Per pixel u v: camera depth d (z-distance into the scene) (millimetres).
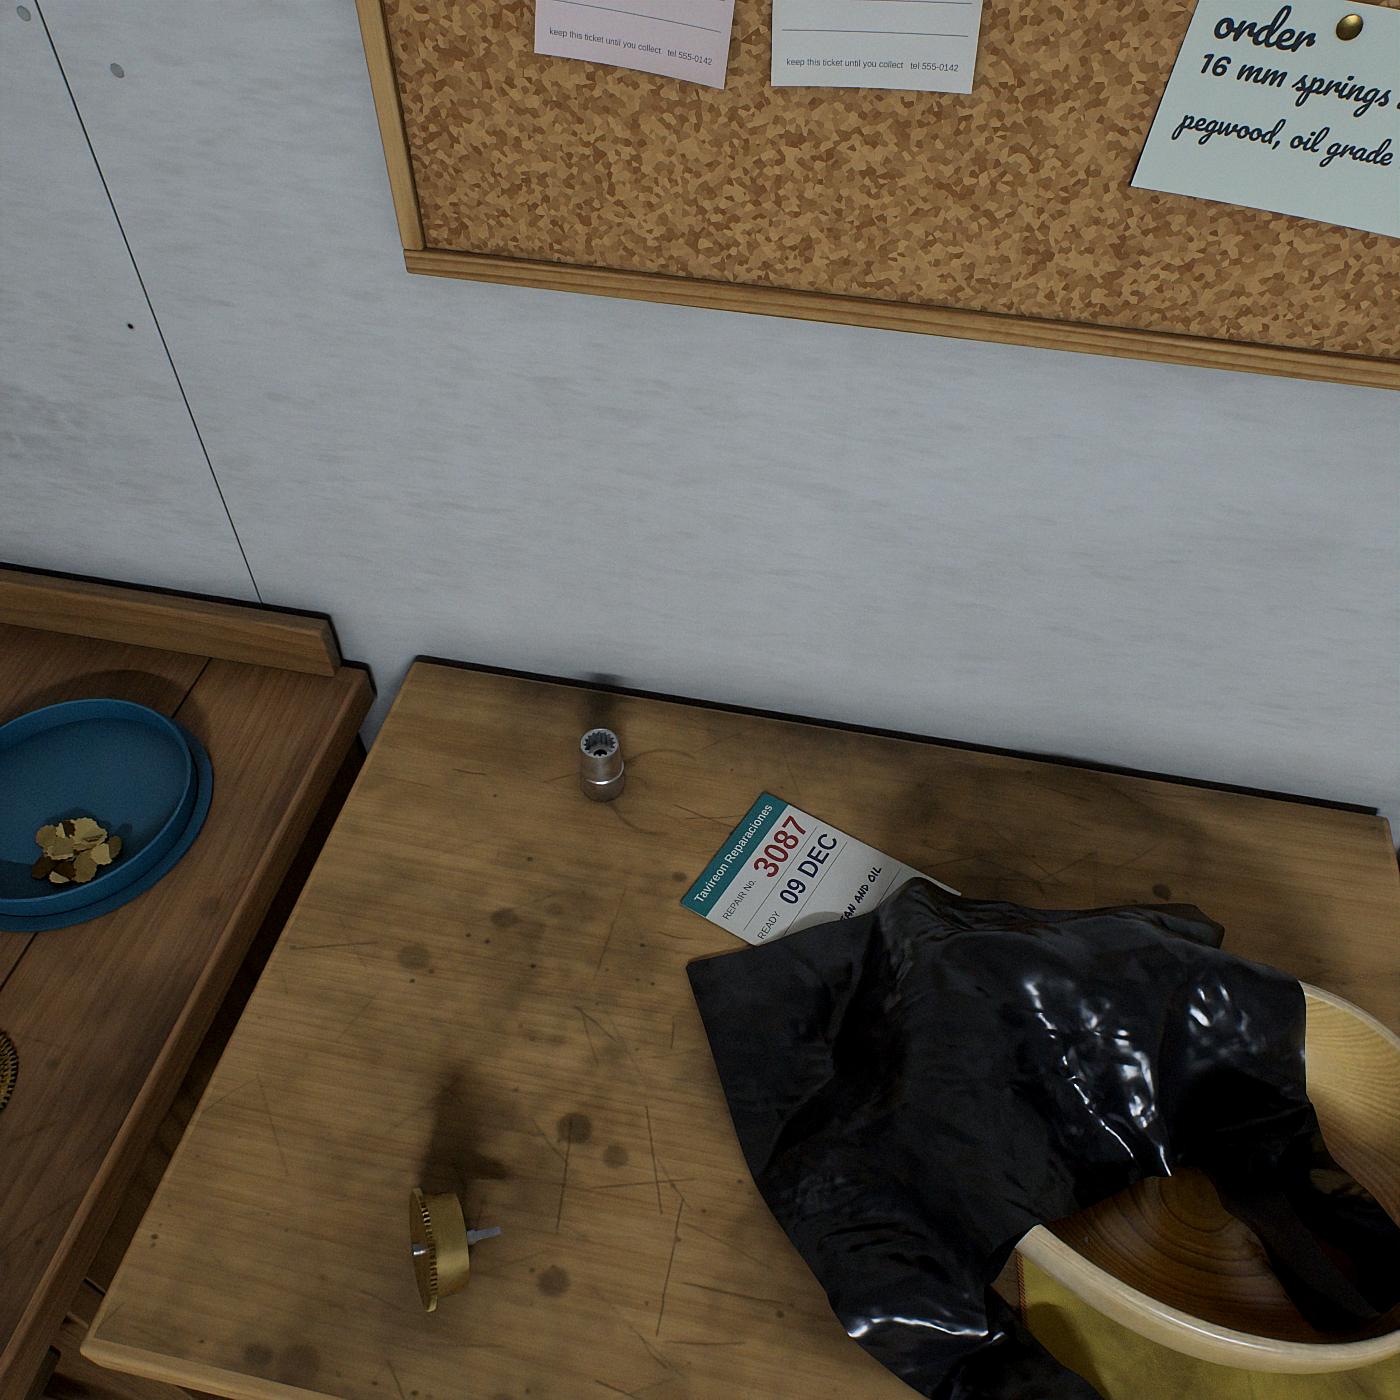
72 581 925
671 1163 672
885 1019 671
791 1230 639
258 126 628
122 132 647
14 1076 723
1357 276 560
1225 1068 658
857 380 669
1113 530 710
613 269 635
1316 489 662
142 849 801
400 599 885
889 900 751
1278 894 787
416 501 807
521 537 812
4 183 686
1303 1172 631
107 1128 703
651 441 730
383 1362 607
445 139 600
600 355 691
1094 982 643
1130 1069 635
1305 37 492
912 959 678
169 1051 735
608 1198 660
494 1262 638
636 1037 720
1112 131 534
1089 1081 648
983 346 638
